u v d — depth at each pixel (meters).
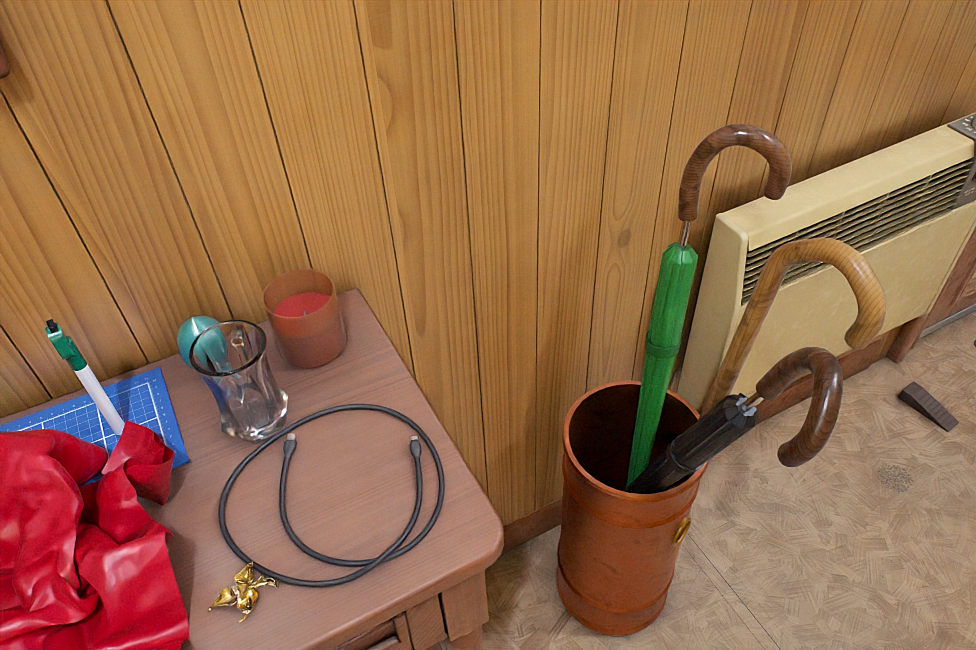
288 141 0.730
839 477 1.596
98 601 0.599
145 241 0.725
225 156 0.709
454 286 0.964
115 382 0.784
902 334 1.752
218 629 0.601
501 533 0.650
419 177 0.830
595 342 1.196
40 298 0.712
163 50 0.626
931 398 1.701
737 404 0.848
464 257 0.940
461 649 0.791
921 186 1.205
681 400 1.157
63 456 0.644
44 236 0.677
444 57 0.753
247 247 0.783
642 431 1.191
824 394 0.675
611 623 1.346
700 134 1.004
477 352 1.077
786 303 1.202
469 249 0.936
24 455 0.603
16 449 0.606
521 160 0.885
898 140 1.242
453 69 0.766
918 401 1.693
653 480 1.052
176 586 0.590
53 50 0.590
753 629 1.383
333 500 0.677
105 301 0.745
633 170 0.986
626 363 1.279
